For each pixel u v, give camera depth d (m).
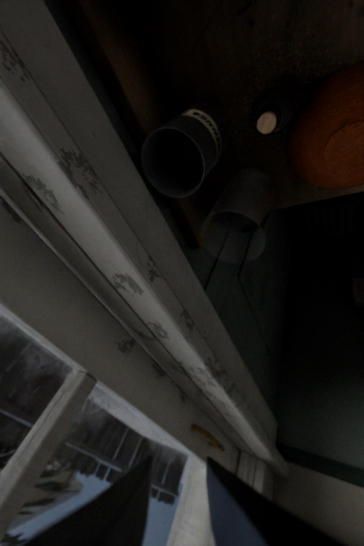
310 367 0.771
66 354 0.236
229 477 0.079
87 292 0.260
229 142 0.312
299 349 0.829
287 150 0.294
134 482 0.074
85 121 0.212
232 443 0.535
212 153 0.252
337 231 1.030
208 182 0.362
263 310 0.668
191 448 0.400
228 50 0.250
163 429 0.346
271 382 0.701
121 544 0.059
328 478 0.570
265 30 0.231
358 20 0.206
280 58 0.240
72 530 0.051
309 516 0.540
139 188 0.264
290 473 0.606
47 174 0.165
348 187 0.272
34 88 0.144
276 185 0.327
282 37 0.230
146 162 0.261
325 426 0.644
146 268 0.215
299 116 0.252
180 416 0.381
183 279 0.323
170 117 0.318
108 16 0.239
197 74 0.274
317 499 0.553
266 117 0.194
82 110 0.210
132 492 0.068
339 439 0.613
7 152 0.164
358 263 0.986
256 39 0.237
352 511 0.518
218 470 0.084
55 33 0.194
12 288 0.201
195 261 0.387
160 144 0.281
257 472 0.531
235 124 0.295
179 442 0.376
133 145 0.286
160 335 0.280
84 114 0.211
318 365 0.765
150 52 0.277
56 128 0.154
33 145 0.151
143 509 0.078
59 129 0.156
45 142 0.149
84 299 0.256
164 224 0.297
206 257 0.420
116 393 0.283
